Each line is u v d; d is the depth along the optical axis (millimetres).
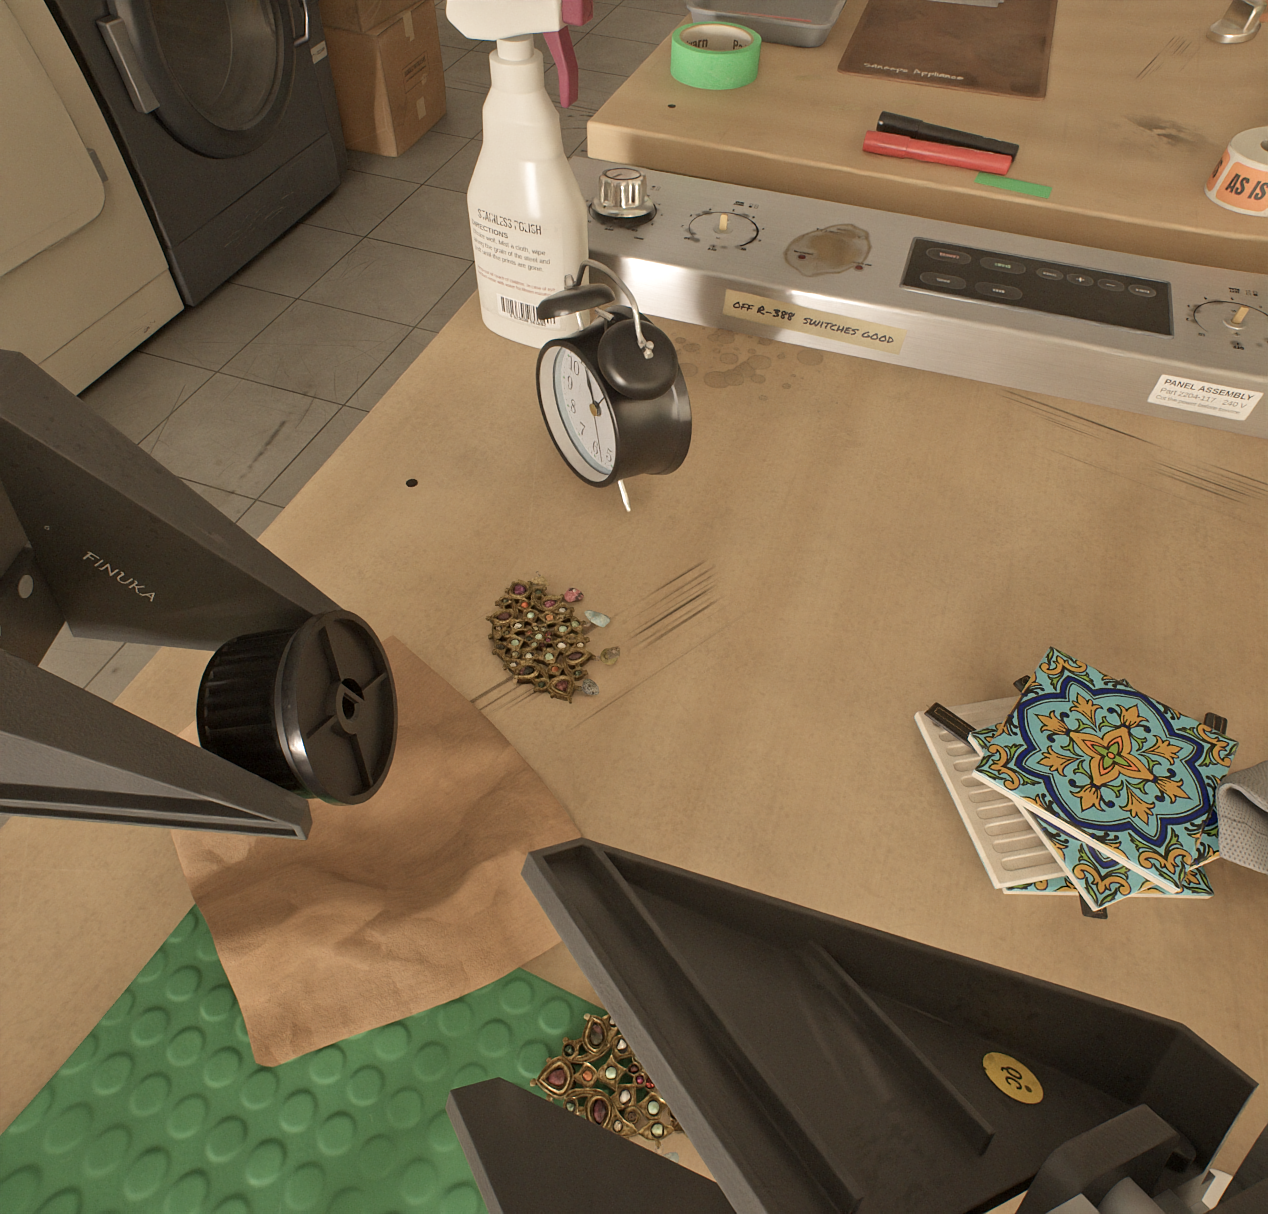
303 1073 403
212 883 454
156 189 2027
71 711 171
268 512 1822
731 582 598
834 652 562
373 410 701
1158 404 710
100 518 206
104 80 1853
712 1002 128
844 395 727
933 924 456
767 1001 137
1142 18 1147
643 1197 159
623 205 783
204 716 201
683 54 989
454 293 2341
